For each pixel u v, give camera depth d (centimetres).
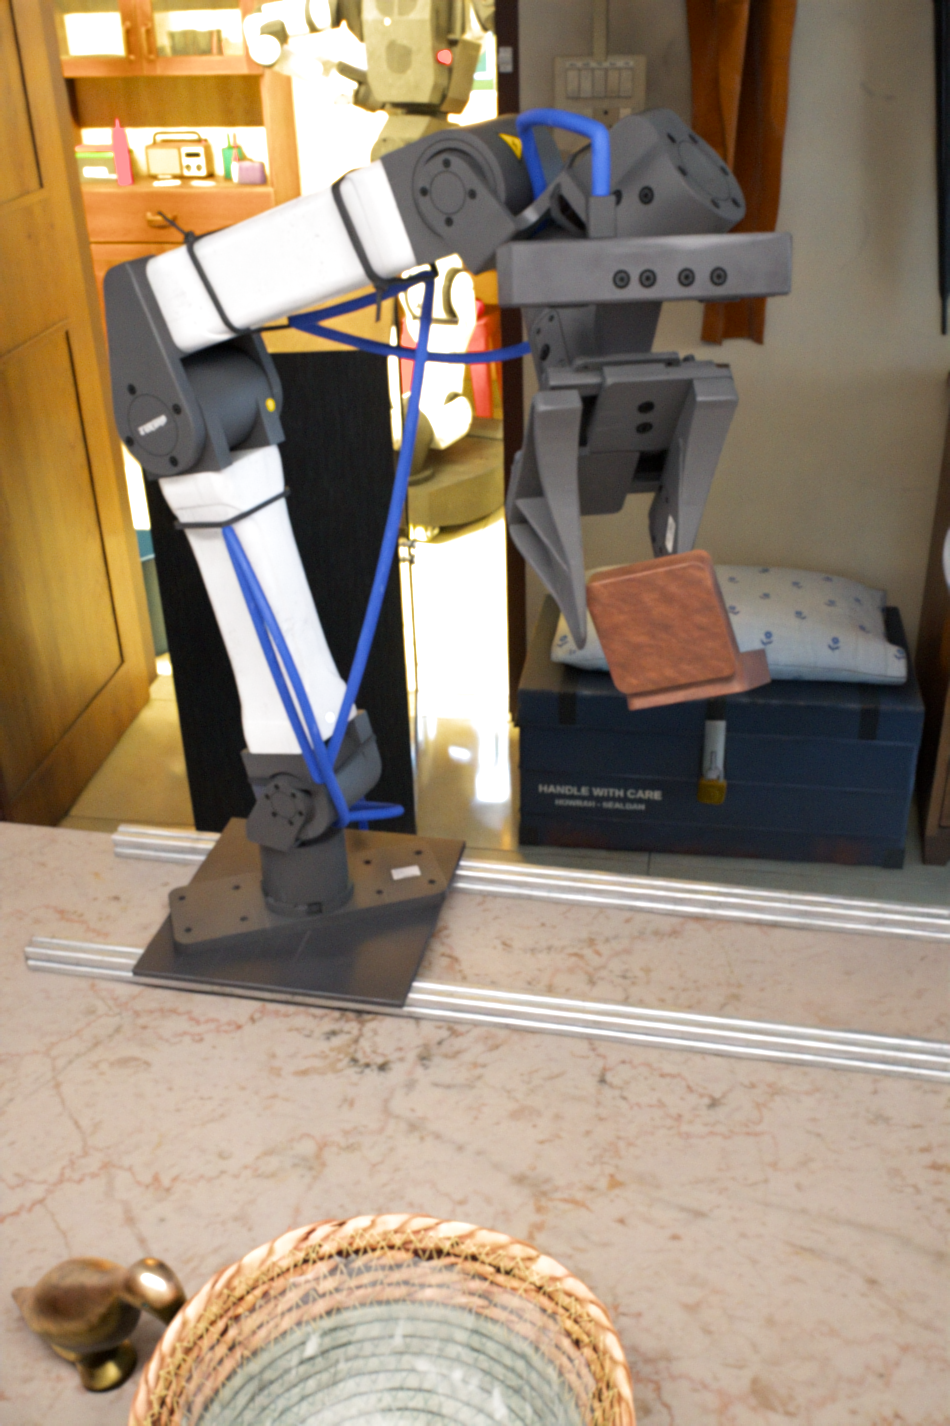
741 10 222.7
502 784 282.6
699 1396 70.3
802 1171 82.9
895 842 249.8
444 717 307.8
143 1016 96.5
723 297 59.6
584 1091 89.1
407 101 360.4
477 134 67.4
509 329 263.4
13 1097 90.0
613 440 66.3
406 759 245.8
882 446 261.4
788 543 273.9
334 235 74.3
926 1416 69.0
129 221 471.4
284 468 219.2
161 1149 85.8
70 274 267.1
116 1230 80.4
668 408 64.8
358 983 94.9
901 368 253.9
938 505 259.7
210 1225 80.6
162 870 111.8
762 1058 90.9
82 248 277.8
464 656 333.7
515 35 238.7
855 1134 85.3
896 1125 85.8
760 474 268.2
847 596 254.7
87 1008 97.4
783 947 101.2
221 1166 84.4
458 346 401.2
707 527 275.2
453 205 68.5
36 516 257.7
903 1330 73.3
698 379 63.3
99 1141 86.5
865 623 247.0
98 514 284.3
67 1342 68.8
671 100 239.2
